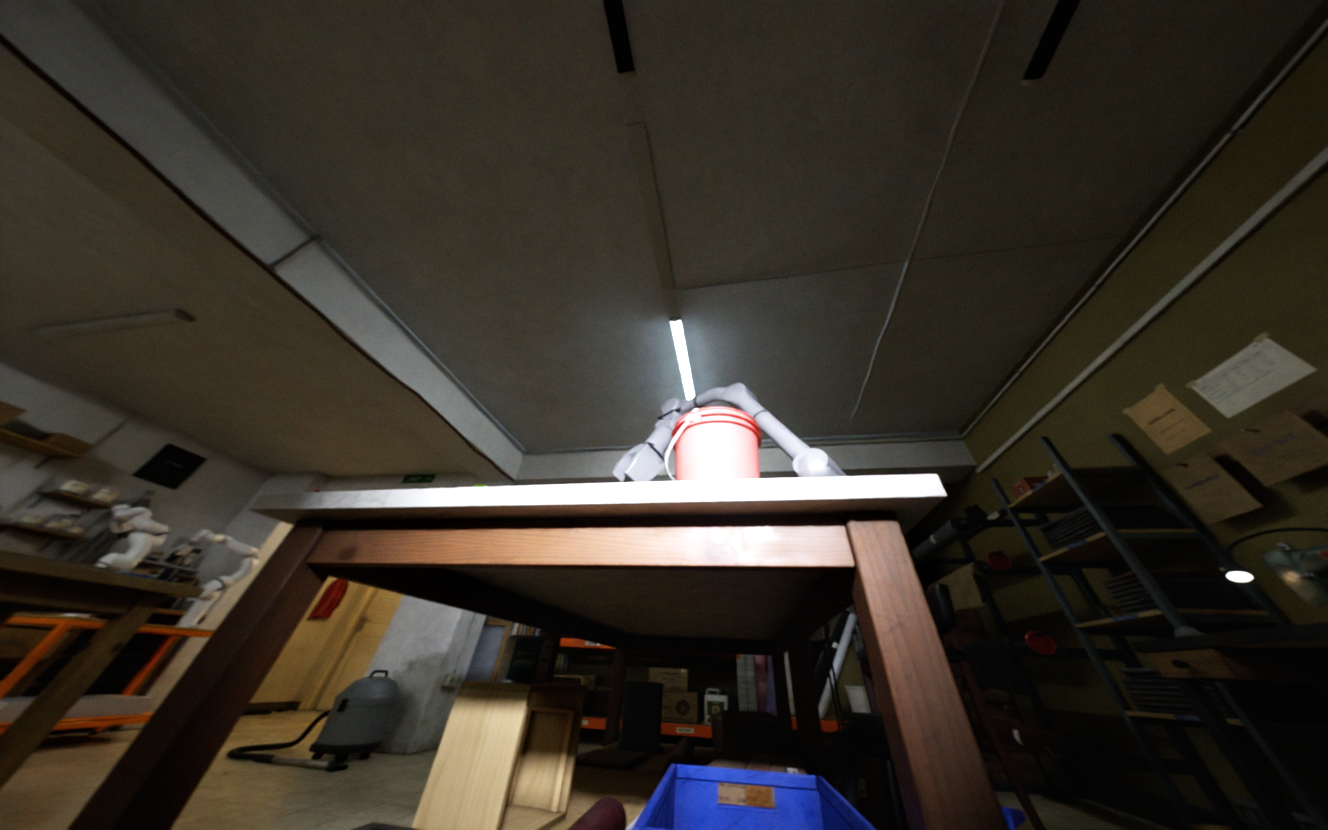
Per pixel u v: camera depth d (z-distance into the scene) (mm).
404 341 2571
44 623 2154
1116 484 1962
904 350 2571
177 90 1551
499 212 1916
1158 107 1463
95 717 2289
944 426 3286
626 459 1026
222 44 1434
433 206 1906
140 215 1640
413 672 2749
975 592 2410
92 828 456
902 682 426
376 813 1481
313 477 4016
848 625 3348
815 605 989
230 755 2145
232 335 2388
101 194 1680
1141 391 1832
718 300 2300
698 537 584
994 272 2065
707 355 2696
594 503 586
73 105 1293
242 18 1373
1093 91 1433
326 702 4246
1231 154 1461
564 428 3595
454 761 840
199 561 3527
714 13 1309
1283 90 1319
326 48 1430
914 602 475
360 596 4890
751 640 2387
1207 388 1578
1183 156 1590
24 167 1599
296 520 729
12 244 1912
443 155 1713
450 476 3921
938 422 3241
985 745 1651
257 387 2842
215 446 3690
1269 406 1401
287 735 2840
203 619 3130
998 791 2339
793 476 3421
